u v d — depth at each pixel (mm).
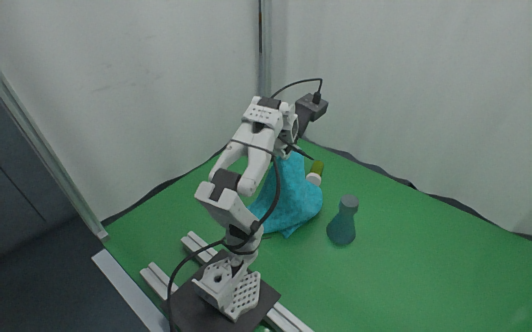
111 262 571
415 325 473
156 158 691
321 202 647
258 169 346
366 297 509
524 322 475
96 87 516
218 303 403
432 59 558
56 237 1479
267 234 617
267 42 761
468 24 497
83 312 1190
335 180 745
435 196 906
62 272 1329
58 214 1443
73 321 1164
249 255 494
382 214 656
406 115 654
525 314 484
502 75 497
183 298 475
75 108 496
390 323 475
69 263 1364
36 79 438
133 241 605
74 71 476
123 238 611
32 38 413
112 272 554
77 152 534
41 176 1306
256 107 399
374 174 762
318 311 492
